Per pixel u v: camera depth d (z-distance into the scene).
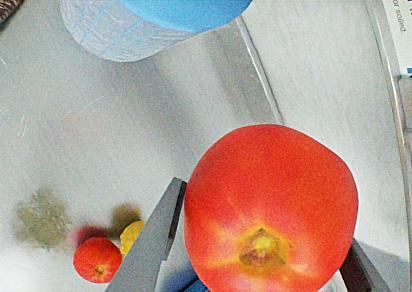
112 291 0.056
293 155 0.084
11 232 0.347
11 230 0.347
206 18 0.241
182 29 0.234
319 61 0.360
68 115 0.372
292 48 0.383
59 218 0.379
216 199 0.088
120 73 0.400
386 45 0.191
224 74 0.484
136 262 0.065
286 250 0.085
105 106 0.396
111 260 0.367
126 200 0.426
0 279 0.342
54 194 0.373
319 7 0.315
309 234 0.081
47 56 0.349
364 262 0.096
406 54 0.193
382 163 0.363
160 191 0.451
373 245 0.461
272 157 0.085
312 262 0.083
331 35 0.324
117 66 0.397
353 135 0.381
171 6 0.224
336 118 0.390
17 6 0.319
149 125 0.431
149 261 0.067
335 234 0.082
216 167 0.091
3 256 0.343
